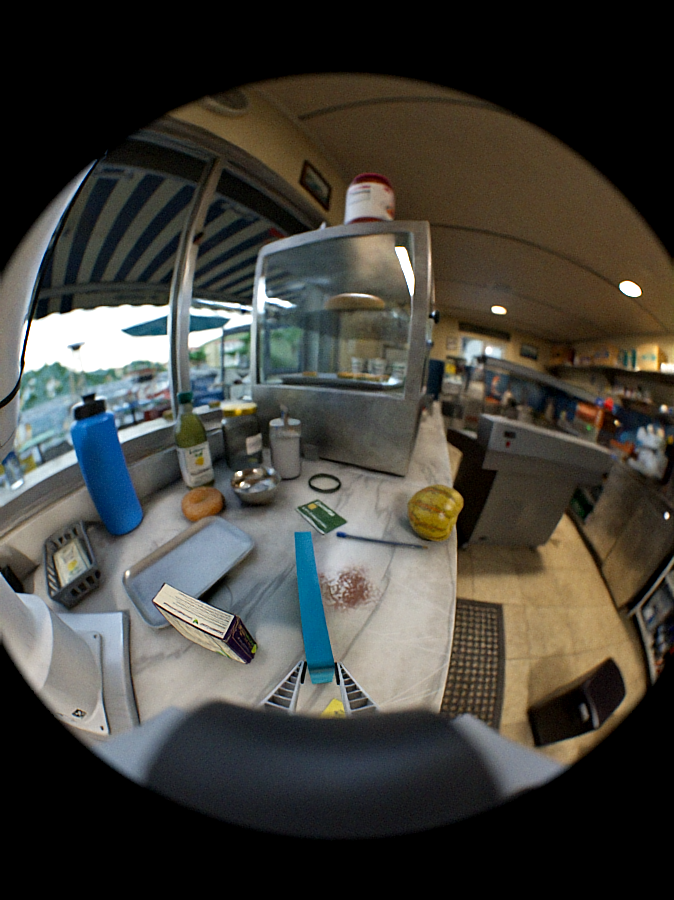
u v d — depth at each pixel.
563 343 2.417
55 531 0.147
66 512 0.177
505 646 0.682
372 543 0.324
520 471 0.998
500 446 0.952
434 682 0.128
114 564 0.192
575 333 1.761
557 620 0.693
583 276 0.625
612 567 0.704
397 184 0.595
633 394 0.847
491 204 0.511
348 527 0.357
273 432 0.445
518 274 1.213
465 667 0.636
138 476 0.338
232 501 0.394
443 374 3.735
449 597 0.227
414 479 0.524
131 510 0.261
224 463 0.538
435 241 1.195
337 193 0.613
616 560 0.685
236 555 0.272
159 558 0.230
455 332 3.543
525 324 2.472
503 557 1.316
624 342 0.871
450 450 3.455
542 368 3.003
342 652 0.168
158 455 0.380
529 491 1.111
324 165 0.421
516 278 1.303
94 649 0.064
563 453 0.864
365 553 0.305
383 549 0.313
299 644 0.173
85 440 0.174
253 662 0.145
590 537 1.140
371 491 0.465
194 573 0.228
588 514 1.338
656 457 0.506
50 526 0.137
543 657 0.518
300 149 0.267
